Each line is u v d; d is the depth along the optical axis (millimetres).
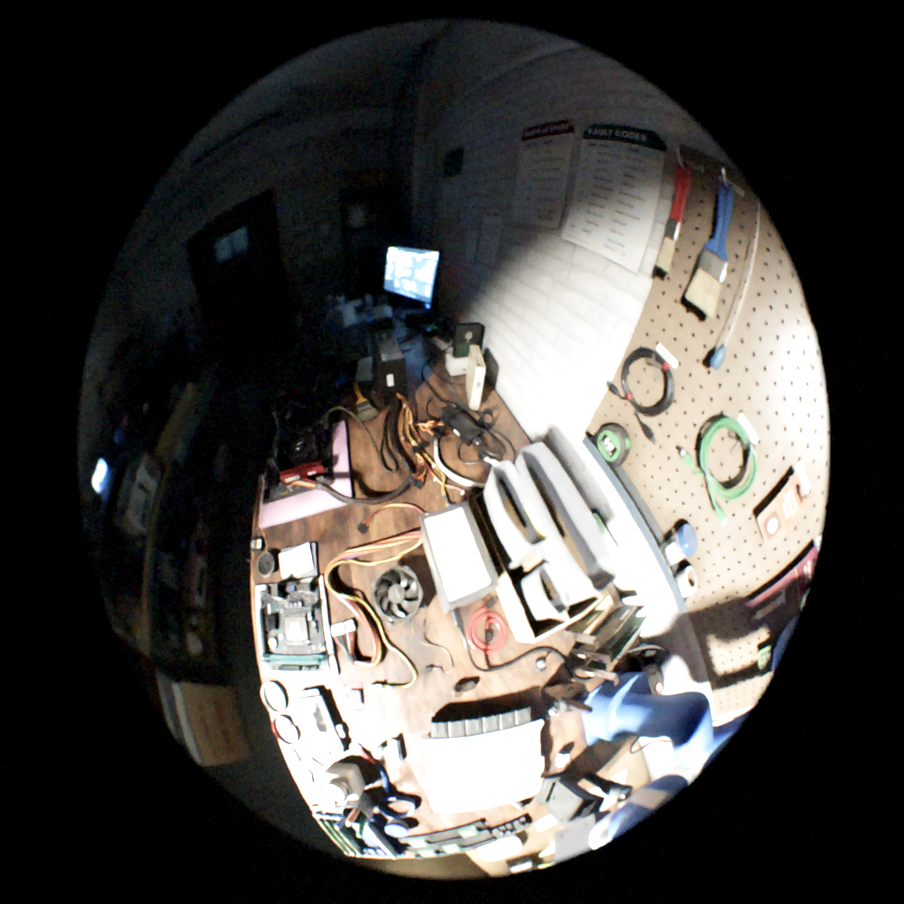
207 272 2198
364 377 819
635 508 307
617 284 302
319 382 800
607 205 236
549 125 209
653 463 308
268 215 2354
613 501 435
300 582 382
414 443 644
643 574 354
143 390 406
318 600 366
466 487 579
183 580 609
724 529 165
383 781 157
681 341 210
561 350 501
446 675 322
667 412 279
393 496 529
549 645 357
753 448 103
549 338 529
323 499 507
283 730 171
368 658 325
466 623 387
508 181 430
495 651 352
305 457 518
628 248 245
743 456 133
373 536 480
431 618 389
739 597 106
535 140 271
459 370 859
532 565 379
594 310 376
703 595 187
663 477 290
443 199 809
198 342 1563
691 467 211
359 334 1037
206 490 1089
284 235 1610
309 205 1513
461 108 375
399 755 200
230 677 560
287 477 489
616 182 189
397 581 385
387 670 317
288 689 240
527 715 247
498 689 306
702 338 172
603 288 336
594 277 345
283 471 487
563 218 345
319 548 444
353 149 1219
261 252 2830
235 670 614
